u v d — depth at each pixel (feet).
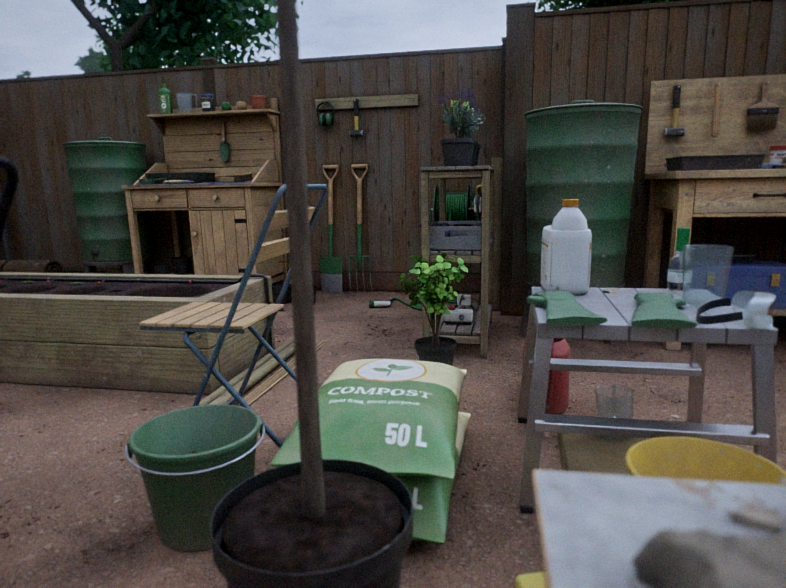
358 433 4.404
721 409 6.812
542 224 9.449
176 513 4.208
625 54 10.405
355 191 14.429
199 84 14.665
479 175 8.406
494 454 5.793
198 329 5.396
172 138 14.829
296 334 2.945
